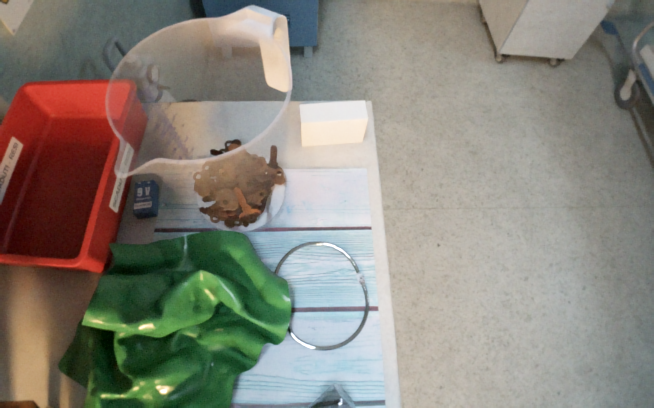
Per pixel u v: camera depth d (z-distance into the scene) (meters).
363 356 0.388
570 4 1.404
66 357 0.376
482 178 1.508
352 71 1.727
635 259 1.376
